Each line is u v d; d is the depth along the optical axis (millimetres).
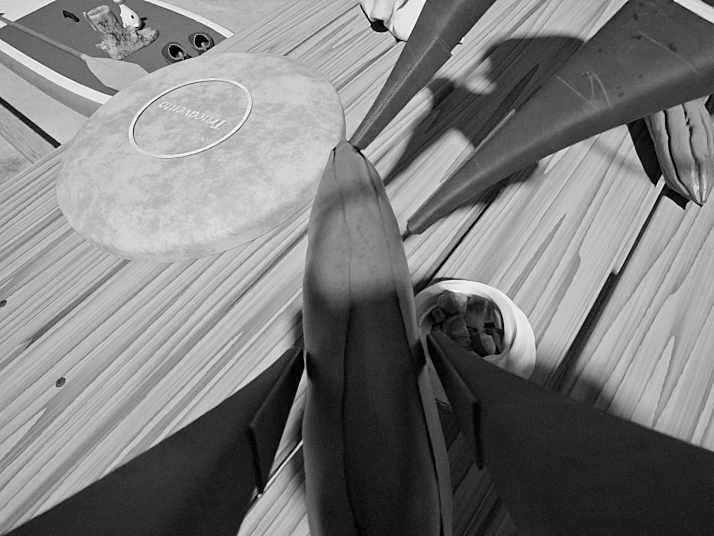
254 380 82
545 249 253
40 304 271
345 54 406
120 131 319
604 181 278
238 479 55
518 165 114
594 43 96
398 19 395
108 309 263
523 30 397
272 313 248
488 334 181
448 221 273
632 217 259
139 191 277
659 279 233
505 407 56
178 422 217
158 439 213
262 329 243
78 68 1807
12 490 205
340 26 440
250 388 77
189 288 265
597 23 391
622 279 236
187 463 50
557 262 247
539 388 61
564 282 239
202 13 2335
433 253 260
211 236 265
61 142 1758
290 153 286
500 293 198
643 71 89
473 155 118
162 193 273
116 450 212
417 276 252
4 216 326
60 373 240
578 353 222
